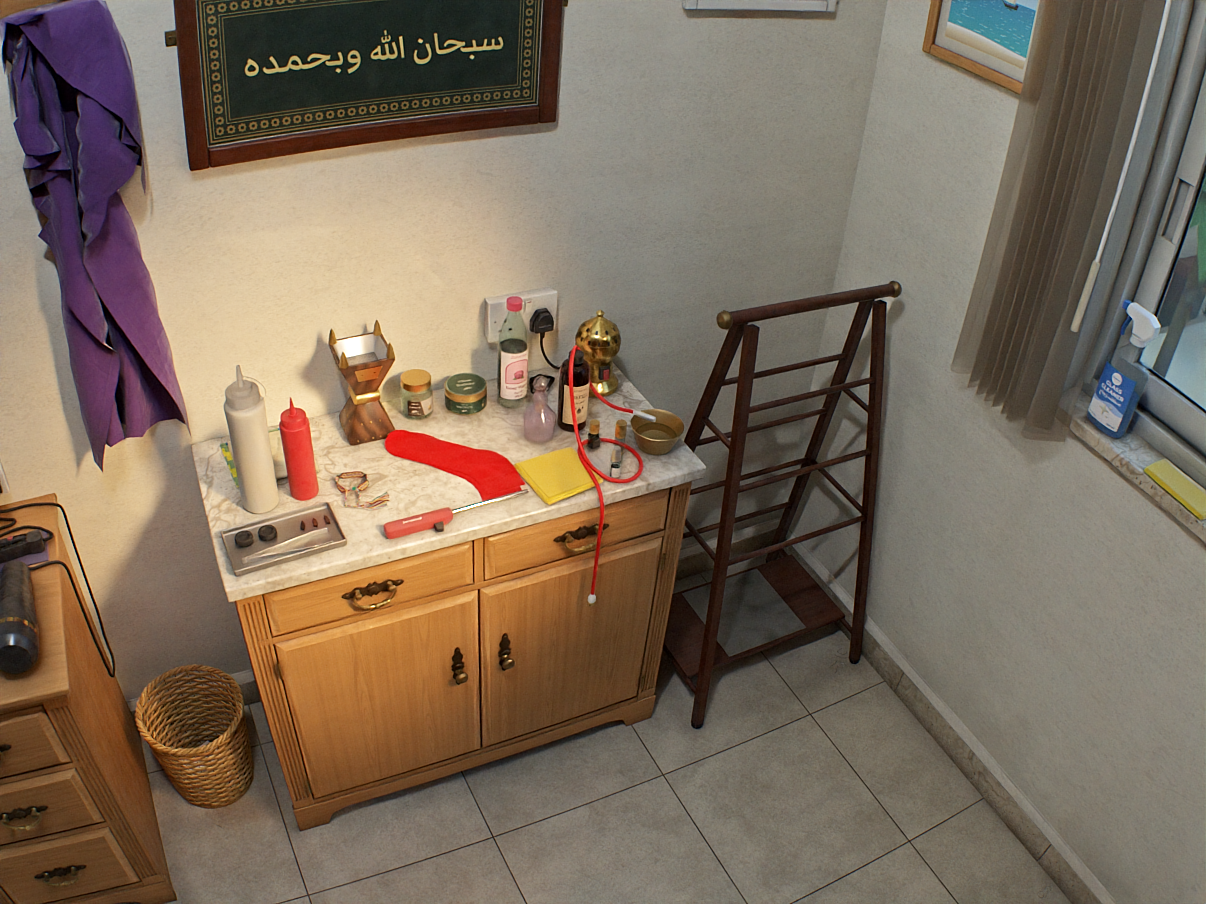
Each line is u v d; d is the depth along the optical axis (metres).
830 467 2.530
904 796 2.163
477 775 2.171
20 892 1.596
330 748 1.874
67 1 1.215
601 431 1.922
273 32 1.433
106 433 1.621
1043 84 1.613
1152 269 1.616
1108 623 1.745
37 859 1.564
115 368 1.572
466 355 1.995
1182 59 1.387
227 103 1.468
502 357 1.895
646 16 1.718
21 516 1.659
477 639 1.883
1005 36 1.647
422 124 1.635
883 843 2.057
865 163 2.135
